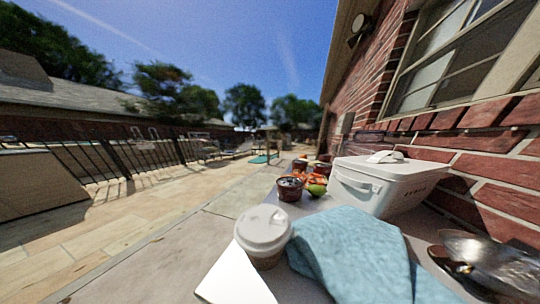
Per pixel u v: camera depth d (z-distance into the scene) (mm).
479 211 246
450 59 460
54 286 643
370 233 208
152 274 703
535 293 146
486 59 358
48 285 647
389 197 244
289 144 9786
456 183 291
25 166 1124
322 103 3987
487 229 232
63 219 1147
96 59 11496
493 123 233
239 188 1840
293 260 181
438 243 227
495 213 226
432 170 250
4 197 1062
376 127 658
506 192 217
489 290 157
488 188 239
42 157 1190
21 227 1046
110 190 1743
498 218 221
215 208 1337
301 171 638
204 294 153
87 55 10667
